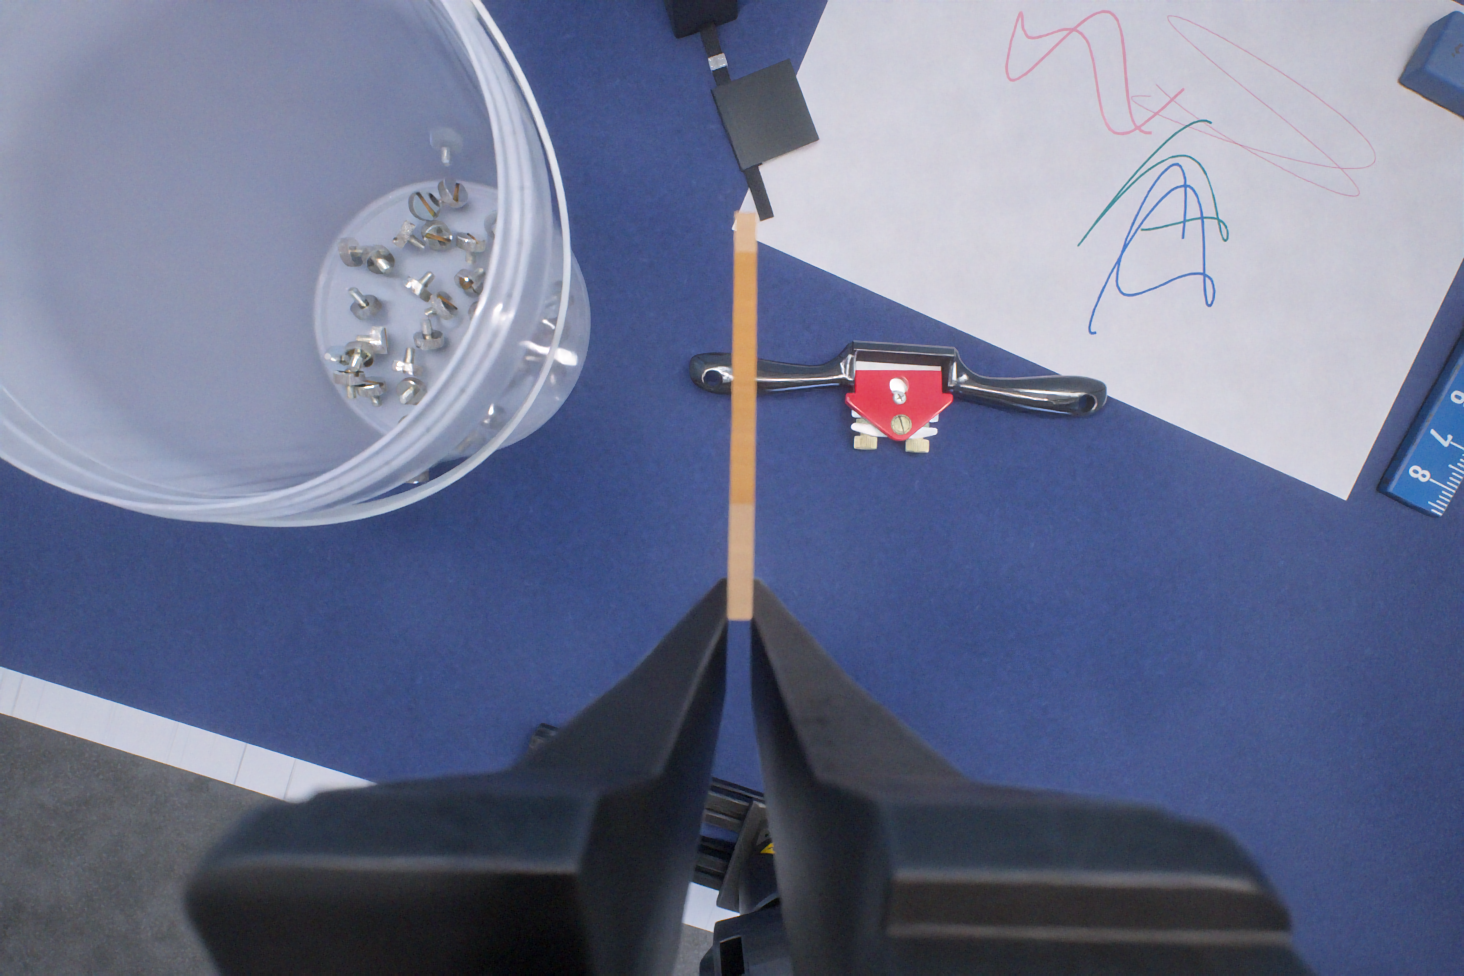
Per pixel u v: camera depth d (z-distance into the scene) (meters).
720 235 0.392
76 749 1.215
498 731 0.408
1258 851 0.423
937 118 0.389
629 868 0.061
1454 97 0.384
